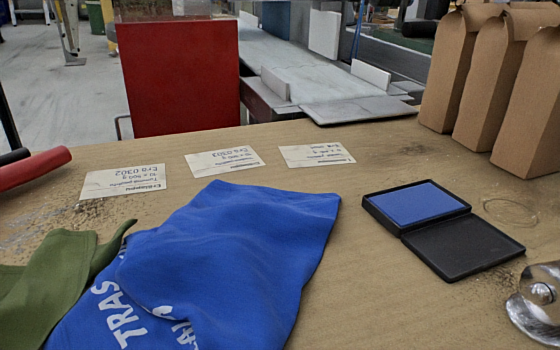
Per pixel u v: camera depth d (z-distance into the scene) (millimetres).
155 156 575
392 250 399
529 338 307
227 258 325
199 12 1098
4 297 332
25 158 526
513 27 516
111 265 348
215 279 316
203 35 839
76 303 320
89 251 378
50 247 373
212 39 850
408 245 399
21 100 3363
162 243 323
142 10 1044
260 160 569
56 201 465
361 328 313
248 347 265
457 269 372
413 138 655
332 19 1030
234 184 502
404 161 578
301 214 405
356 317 323
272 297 318
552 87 475
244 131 665
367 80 913
